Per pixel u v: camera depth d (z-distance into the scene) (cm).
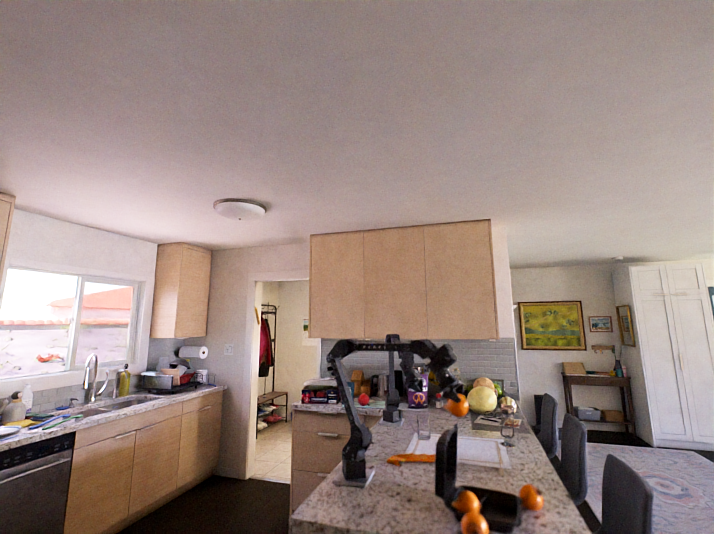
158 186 221.3
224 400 379.2
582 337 528.5
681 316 450.1
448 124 154.1
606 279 536.3
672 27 103.9
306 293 601.7
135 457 277.3
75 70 119.7
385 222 305.0
